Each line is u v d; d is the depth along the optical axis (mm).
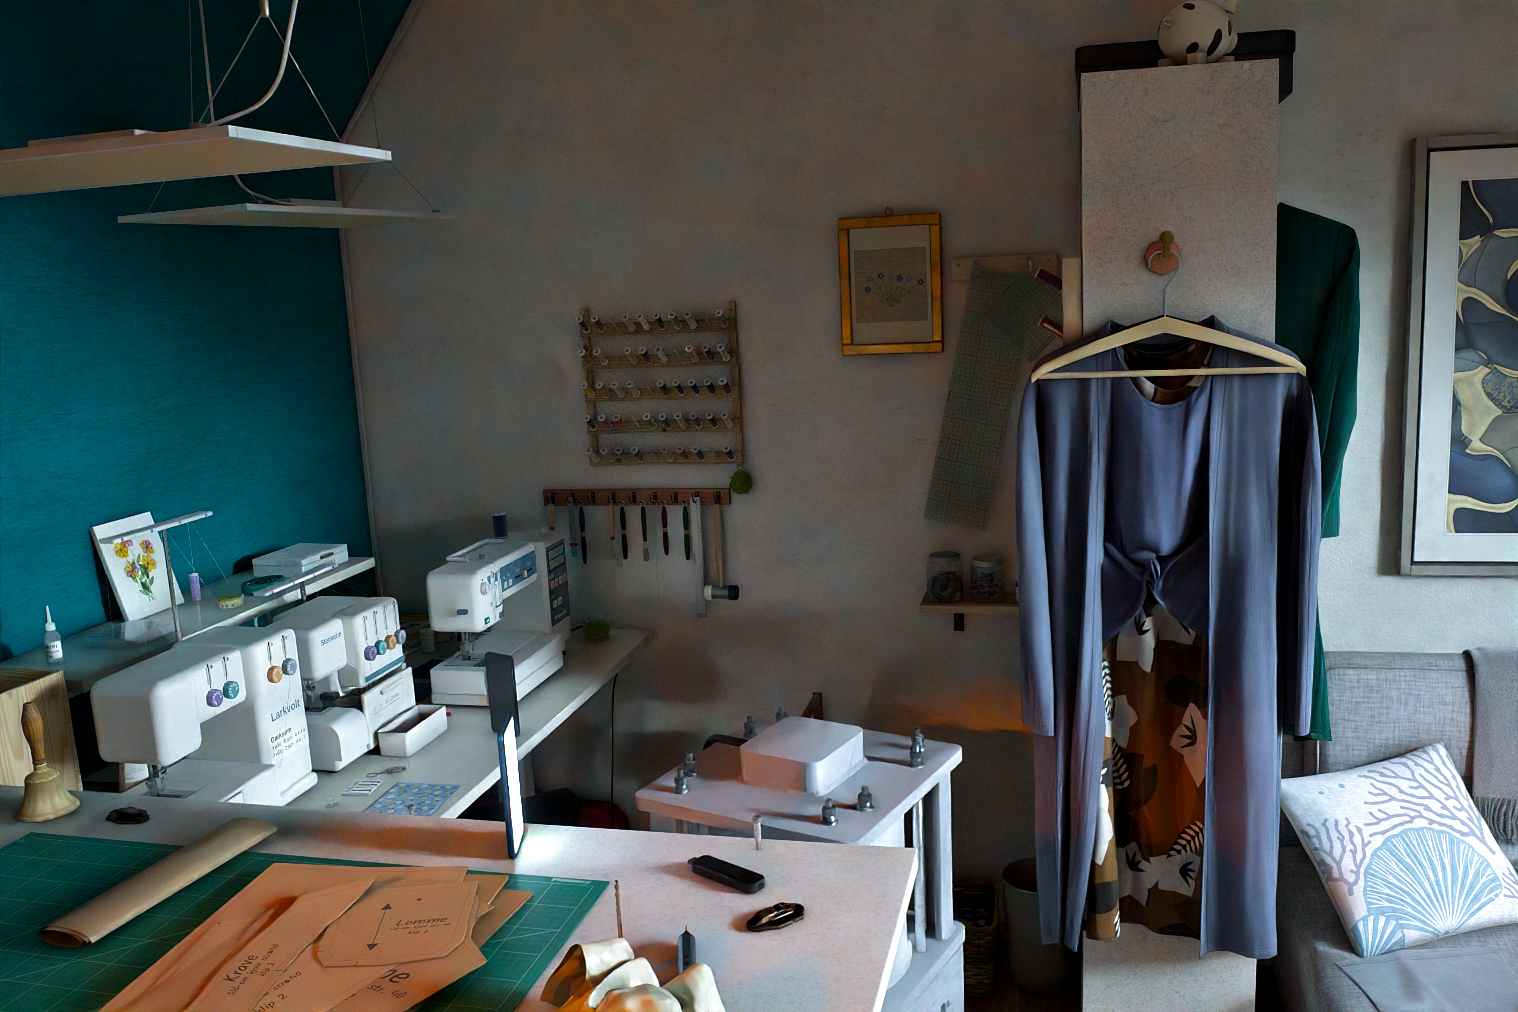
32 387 2245
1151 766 2158
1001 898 3124
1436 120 2568
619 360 3064
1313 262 2008
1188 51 2105
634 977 1155
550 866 1477
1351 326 2002
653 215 3012
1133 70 2010
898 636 3061
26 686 1934
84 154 1242
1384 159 2606
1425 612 2754
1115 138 2036
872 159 2863
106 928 1335
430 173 3130
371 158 1428
